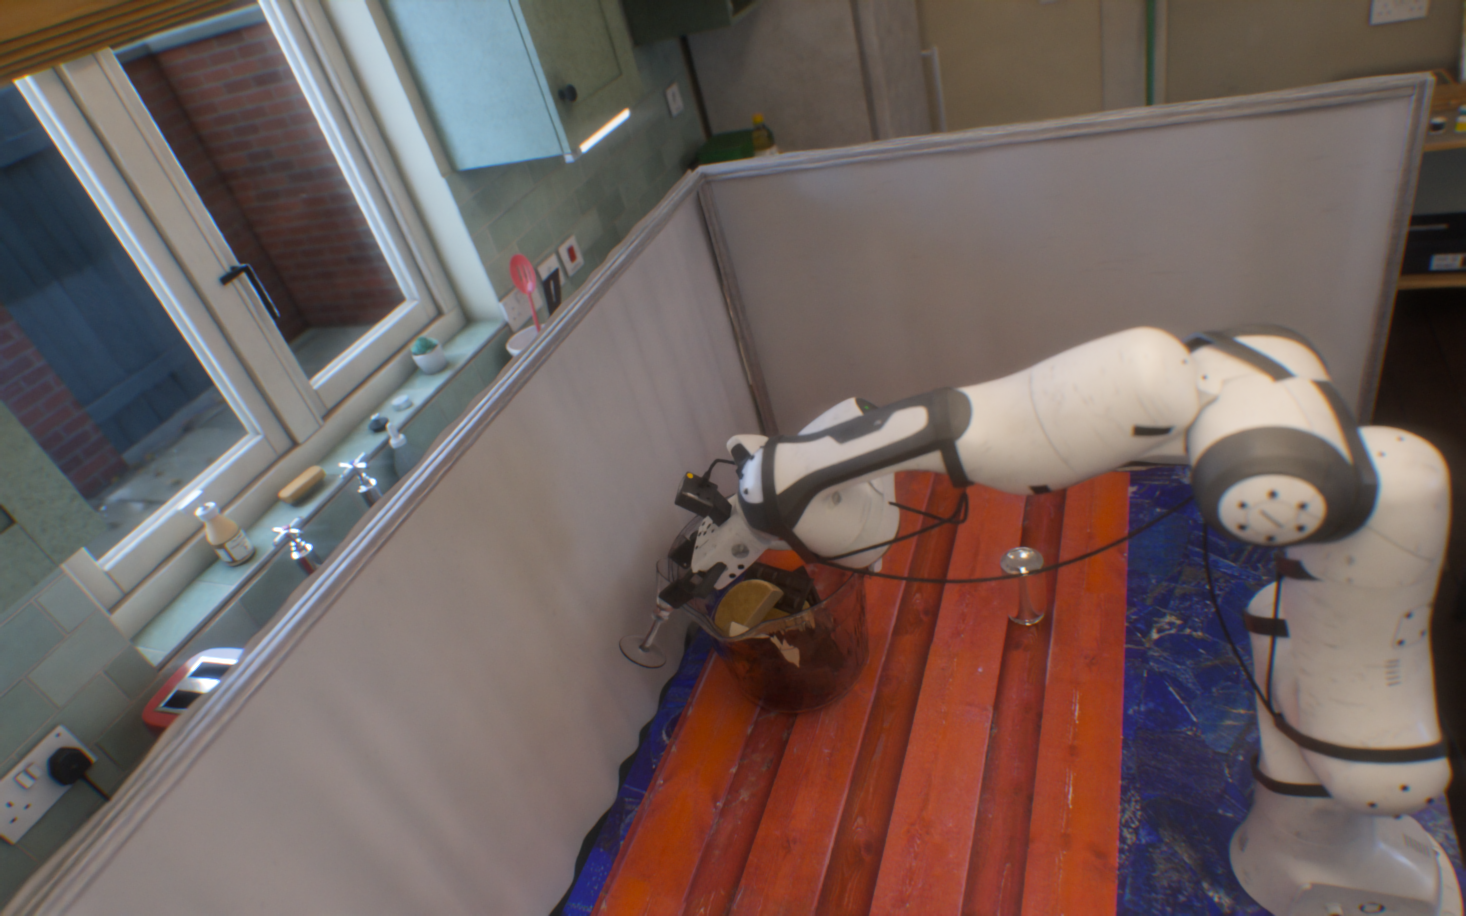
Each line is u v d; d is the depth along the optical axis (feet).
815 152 4.956
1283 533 2.167
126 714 4.579
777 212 5.324
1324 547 2.404
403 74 6.219
